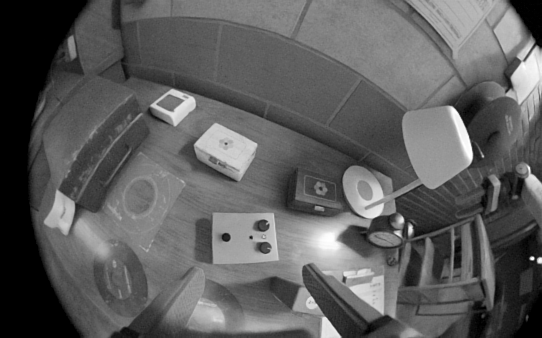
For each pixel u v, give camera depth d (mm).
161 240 222
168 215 252
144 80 363
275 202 367
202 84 421
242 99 461
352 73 338
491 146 214
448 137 193
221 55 336
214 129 324
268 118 514
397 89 334
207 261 246
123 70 322
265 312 235
